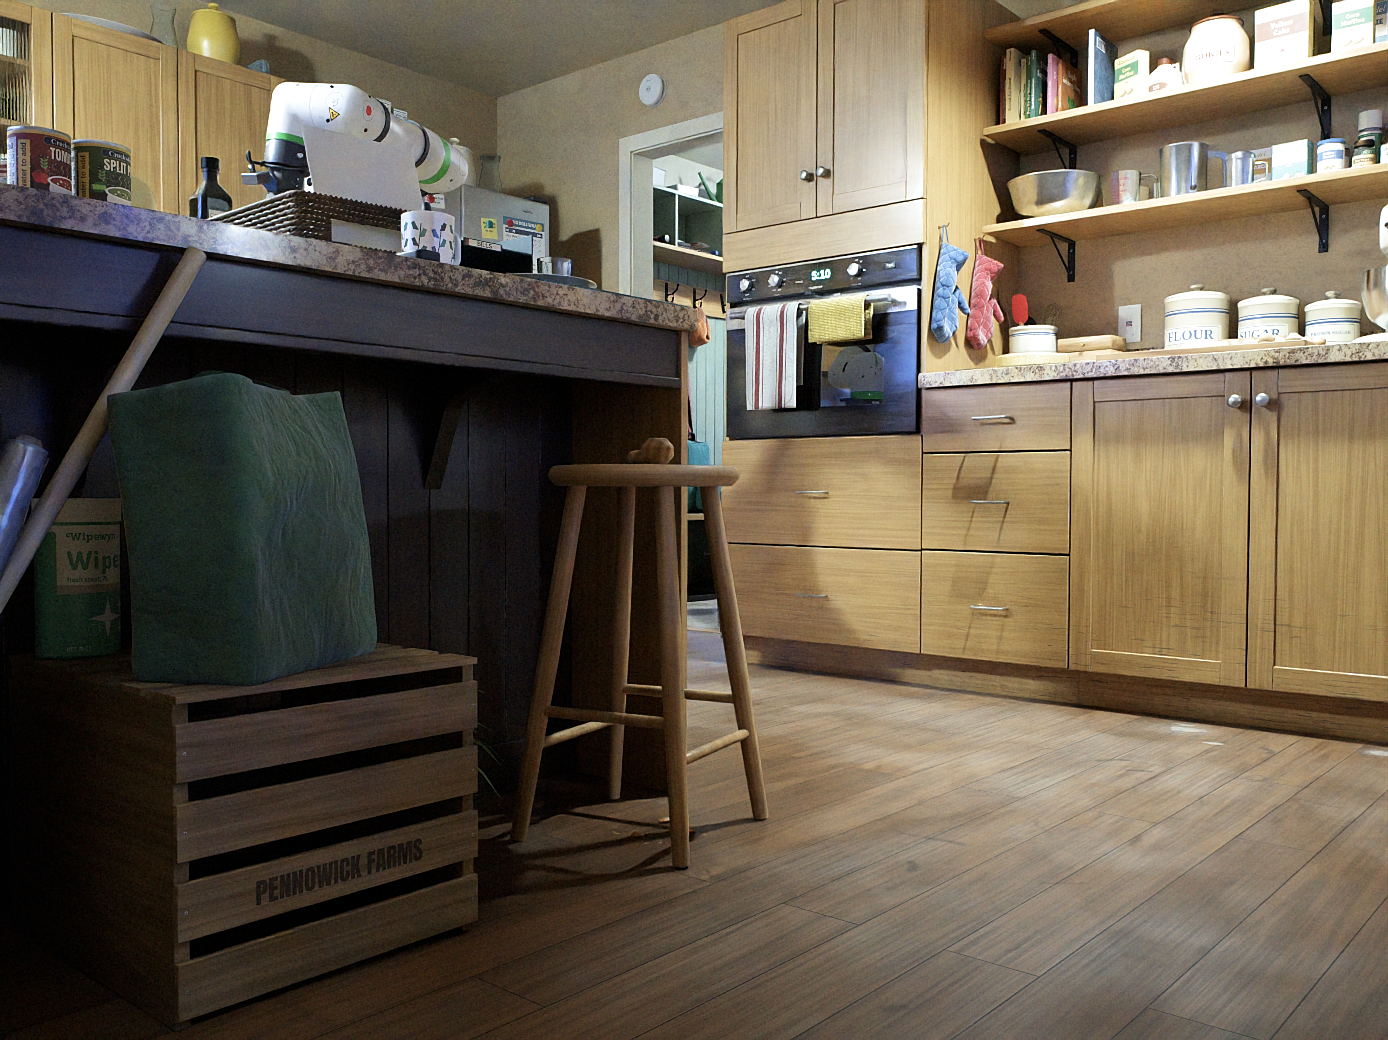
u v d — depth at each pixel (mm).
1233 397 2845
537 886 1722
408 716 1461
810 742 2717
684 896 1682
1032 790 2286
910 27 3435
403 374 2102
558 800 2201
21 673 1516
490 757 2256
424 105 5283
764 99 3796
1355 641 2717
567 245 5300
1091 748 2663
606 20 4670
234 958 1295
